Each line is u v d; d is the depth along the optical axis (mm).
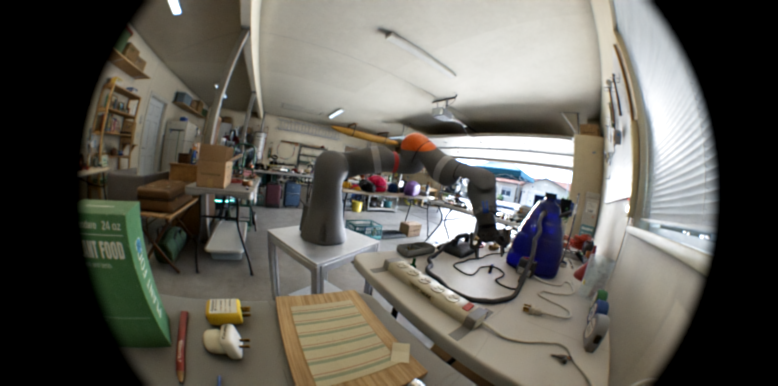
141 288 61
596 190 1729
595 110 1877
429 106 4172
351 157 934
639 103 336
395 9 1375
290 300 290
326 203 850
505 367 199
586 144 1842
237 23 1221
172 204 802
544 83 1959
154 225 1083
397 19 1537
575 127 2780
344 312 300
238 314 196
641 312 142
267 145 6472
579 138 1927
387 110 4962
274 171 3475
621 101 540
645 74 206
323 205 849
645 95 268
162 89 1515
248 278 1205
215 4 719
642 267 232
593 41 797
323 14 1441
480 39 1599
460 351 256
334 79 3283
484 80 2490
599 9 337
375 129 7564
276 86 3570
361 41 2019
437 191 8042
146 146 1552
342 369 176
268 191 3308
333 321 269
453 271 587
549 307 363
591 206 1699
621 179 652
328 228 861
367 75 3045
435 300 389
